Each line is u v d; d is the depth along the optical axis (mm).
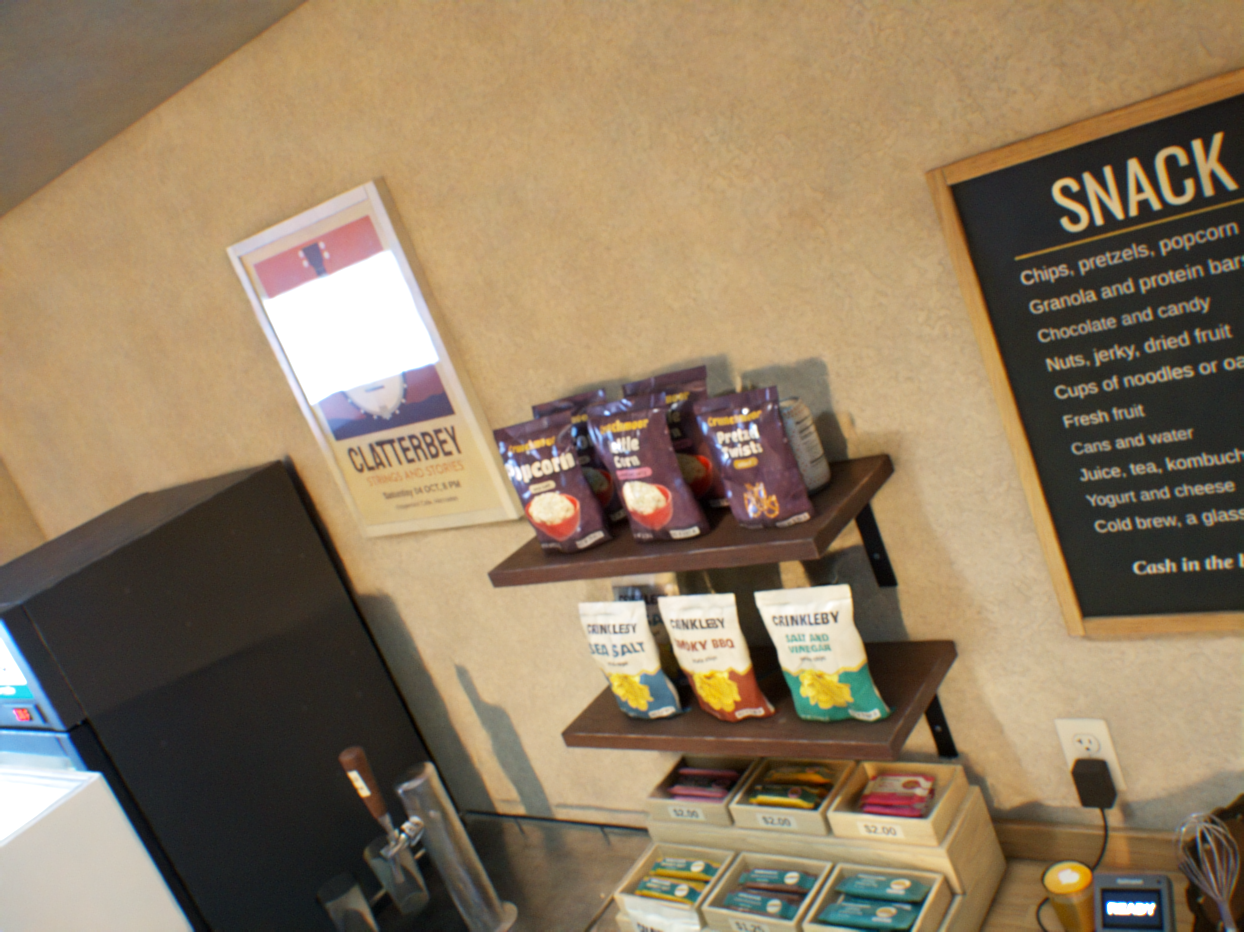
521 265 1730
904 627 1624
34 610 1871
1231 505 1274
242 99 1917
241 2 1590
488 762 2387
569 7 1488
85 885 1486
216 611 2114
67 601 1913
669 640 1730
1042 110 1219
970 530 1494
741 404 1382
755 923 1605
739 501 1430
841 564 1638
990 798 1673
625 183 1559
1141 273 1220
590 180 1590
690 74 1433
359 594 2382
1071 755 1554
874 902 1562
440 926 2120
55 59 1492
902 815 1589
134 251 2293
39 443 2910
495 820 2472
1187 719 1438
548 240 1679
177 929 1571
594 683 2073
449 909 2161
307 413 2160
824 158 1382
